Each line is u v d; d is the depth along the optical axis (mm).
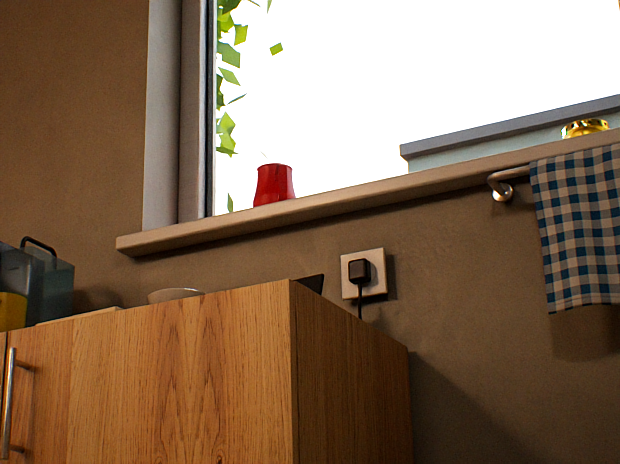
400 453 1912
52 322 1968
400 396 1962
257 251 2263
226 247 2301
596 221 1859
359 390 1824
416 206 2135
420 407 1997
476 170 2048
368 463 1797
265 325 1688
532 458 1878
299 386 1652
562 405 1885
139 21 2627
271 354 1666
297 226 2240
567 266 1844
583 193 1881
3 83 2764
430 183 2085
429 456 1959
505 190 2039
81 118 2606
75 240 2490
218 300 1741
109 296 2394
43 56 2732
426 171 2093
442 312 2039
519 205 2041
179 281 2325
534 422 1897
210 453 1657
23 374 1865
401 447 1921
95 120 2584
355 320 1867
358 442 1782
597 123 1999
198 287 2299
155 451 1700
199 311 1750
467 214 2082
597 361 1884
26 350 1880
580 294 1815
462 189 2104
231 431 1653
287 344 1660
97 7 2705
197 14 2723
